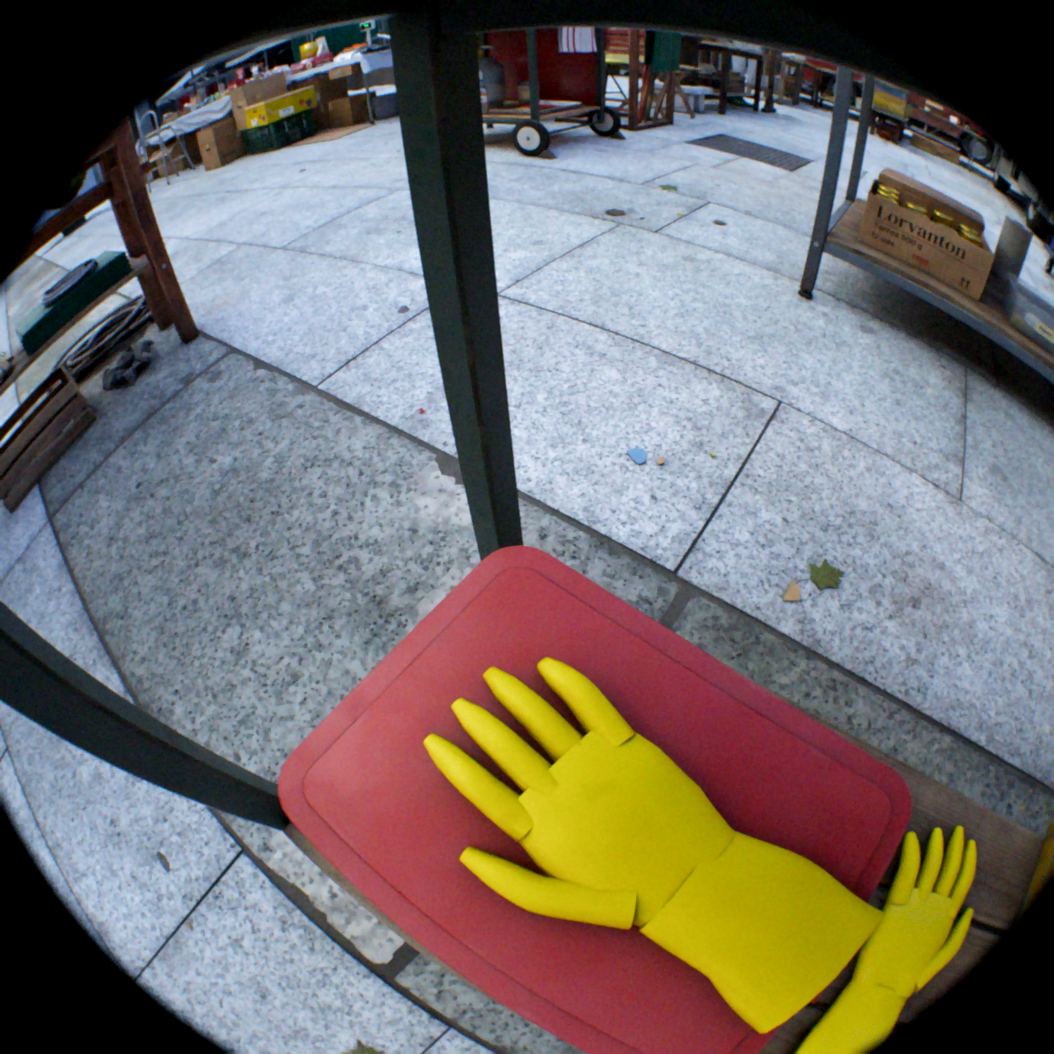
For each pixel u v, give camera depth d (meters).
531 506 0.825
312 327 1.168
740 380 0.992
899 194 1.044
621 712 0.330
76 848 0.471
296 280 1.350
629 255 1.318
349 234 1.535
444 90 0.198
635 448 0.880
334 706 0.646
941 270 0.949
